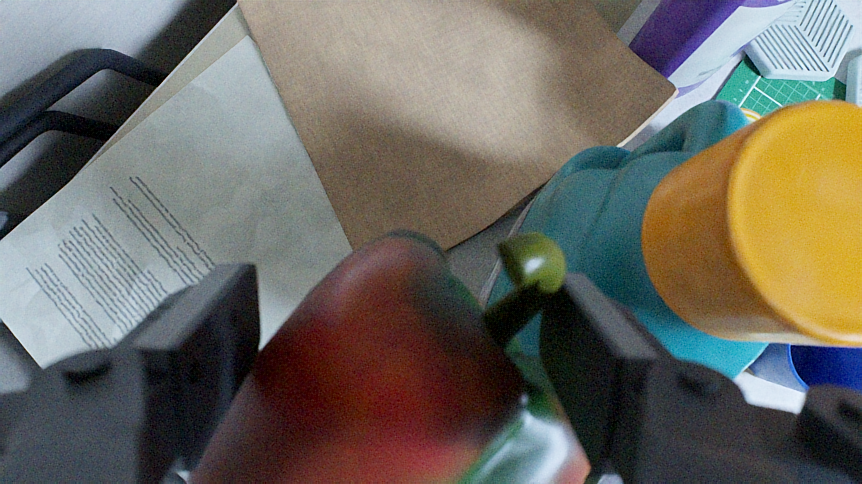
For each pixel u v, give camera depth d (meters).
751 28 0.308
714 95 0.419
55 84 0.386
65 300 0.382
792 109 0.111
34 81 0.405
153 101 0.411
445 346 0.084
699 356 0.156
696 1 0.301
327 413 0.083
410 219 0.392
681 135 0.212
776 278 0.105
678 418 0.058
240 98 0.412
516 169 0.389
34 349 0.376
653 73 0.360
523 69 0.415
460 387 0.082
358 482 0.083
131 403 0.055
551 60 0.415
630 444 0.070
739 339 0.135
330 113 0.406
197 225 0.393
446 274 0.097
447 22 0.421
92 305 0.382
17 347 0.486
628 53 0.383
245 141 0.406
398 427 0.081
